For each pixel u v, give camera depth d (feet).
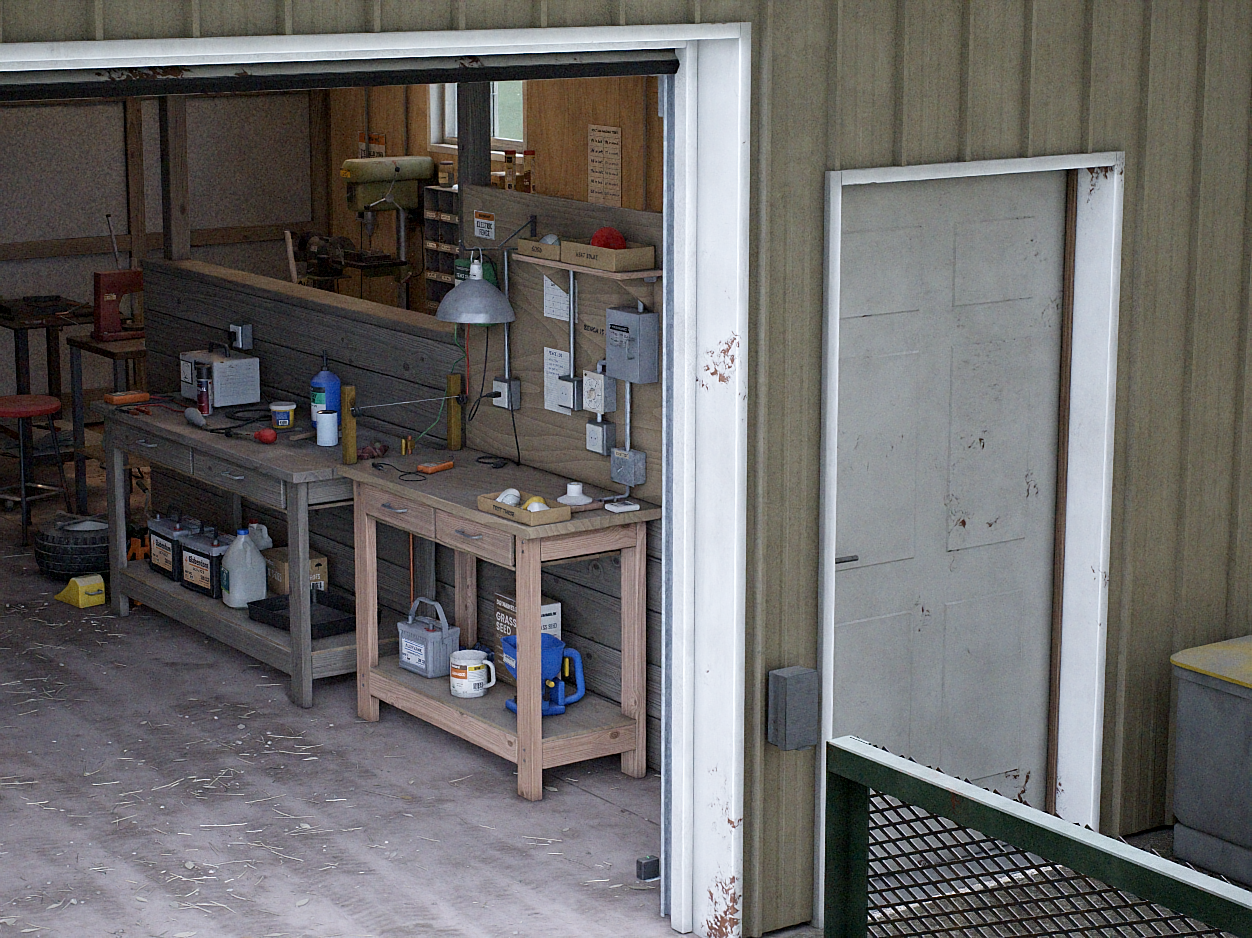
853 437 24.247
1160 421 25.790
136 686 31.817
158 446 33.287
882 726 25.049
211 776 28.493
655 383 27.722
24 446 39.757
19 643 33.694
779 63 22.421
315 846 26.352
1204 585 26.544
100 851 26.211
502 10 20.784
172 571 34.135
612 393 28.300
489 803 27.628
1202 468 26.233
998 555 25.563
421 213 46.328
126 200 47.672
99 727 30.211
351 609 32.457
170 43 19.148
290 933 24.101
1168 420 25.838
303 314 34.064
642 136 41.334
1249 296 26.126
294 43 19.713
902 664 25.068
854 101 22.951
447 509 28.151
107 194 47.444
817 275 23.039
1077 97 24.448
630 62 22.293
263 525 34.520
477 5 20.648
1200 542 26.391
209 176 48.524
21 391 41.090
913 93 23.317
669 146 23.118
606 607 29.091
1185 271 25.642
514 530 27.096
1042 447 25.659
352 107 48.690
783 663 23.541
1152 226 25.283
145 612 35.192
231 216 48.911
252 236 49.089
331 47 19.893
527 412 29.828
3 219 46.412
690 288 22.892
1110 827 26.346
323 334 33.685
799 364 23.089
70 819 27.138
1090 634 25.754
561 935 24.054
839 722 24.731
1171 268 25.516
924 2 23.208
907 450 24.655
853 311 24.008
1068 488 25.771
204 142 48.355
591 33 21.195
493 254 30.031
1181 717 25.662
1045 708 26.280
